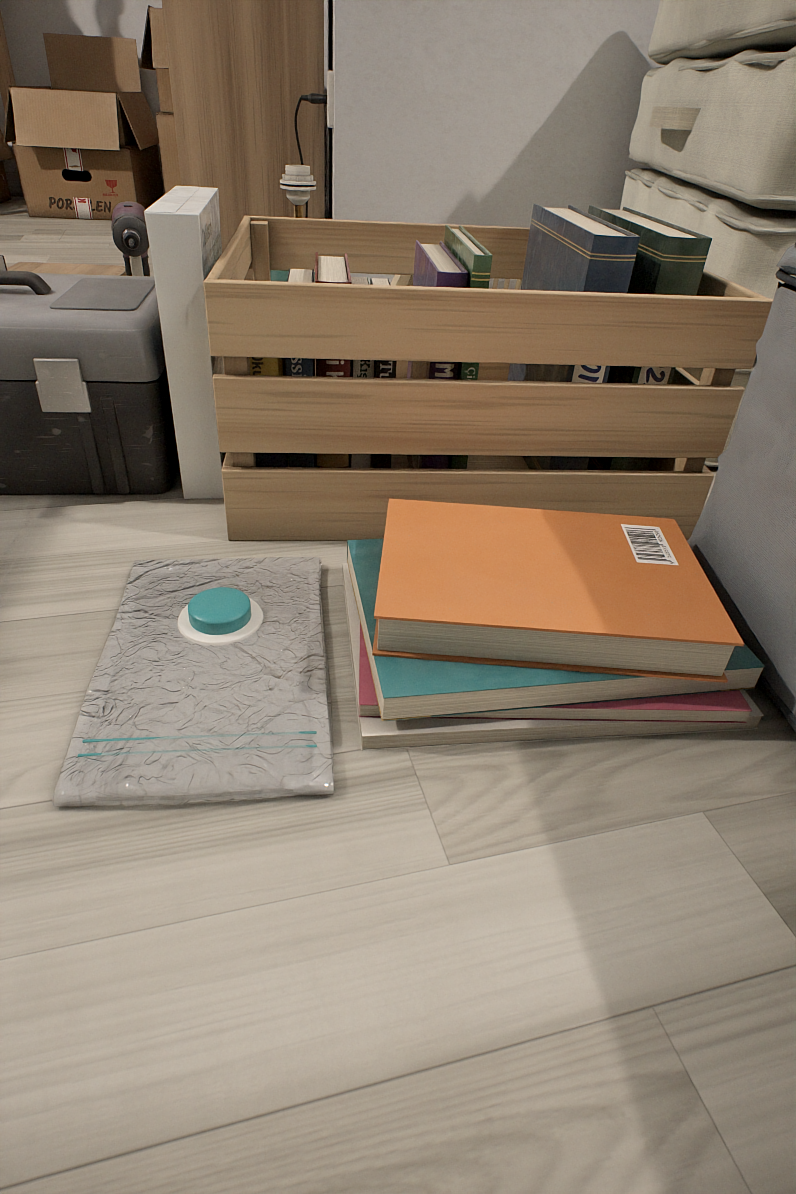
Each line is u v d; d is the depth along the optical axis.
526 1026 0.334
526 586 0.495
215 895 0.380
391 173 1.244
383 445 0.634
